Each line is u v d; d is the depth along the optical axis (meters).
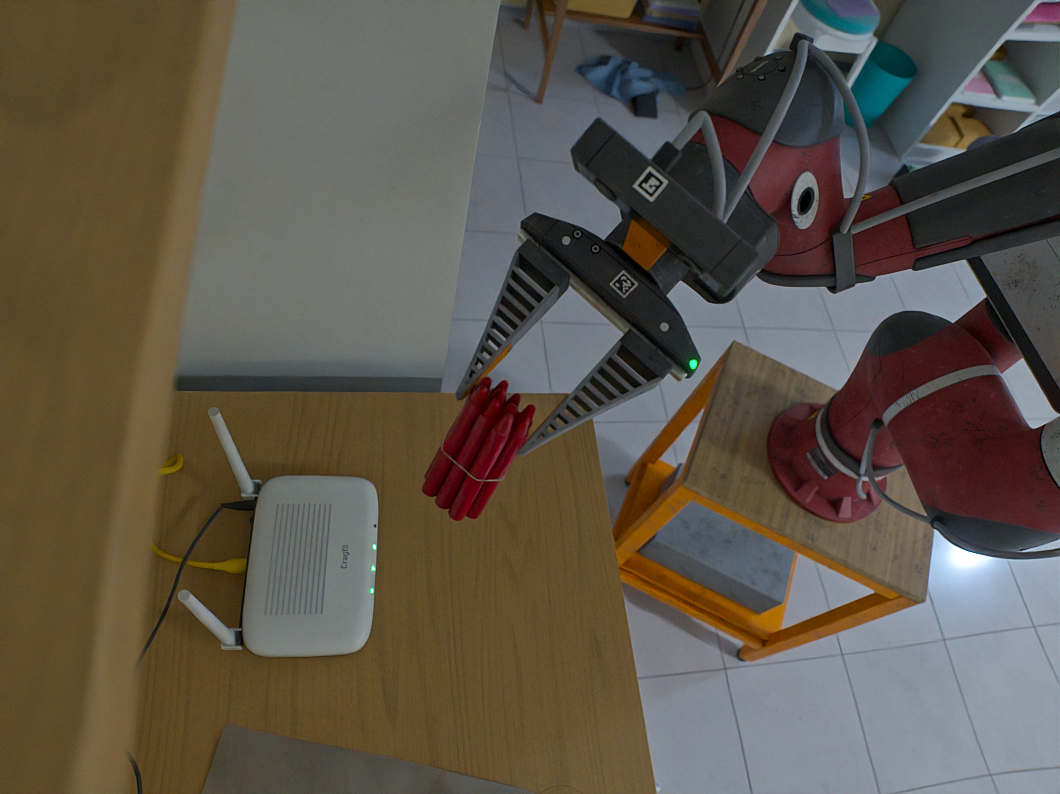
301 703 0.621
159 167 0.162
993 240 0.522
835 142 0.482
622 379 0.447
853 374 0.915
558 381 1.768
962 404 0.701
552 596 0.719
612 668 0.699
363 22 0.446
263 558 0.644
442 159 0.558
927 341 0.739
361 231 0.619
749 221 0.449
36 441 0.126
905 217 0.535
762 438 1.086
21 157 0.154
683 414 1.346
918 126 2.505
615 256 0.454
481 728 0.646
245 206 0.575
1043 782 1.554
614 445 1.715
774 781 1.421
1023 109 2.445
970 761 1.536
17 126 0.158
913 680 1.599
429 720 0.639
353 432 0.755
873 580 1.027
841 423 0.952
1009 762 1.556
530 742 0.650
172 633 0.623
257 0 0.422
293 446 0.733
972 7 2.275
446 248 0.652
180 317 0.164
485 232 1.948
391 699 0.640
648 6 2.286
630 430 1.747
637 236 0.426
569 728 0.663
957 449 0.696
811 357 2.007
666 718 1.434
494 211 1.993
